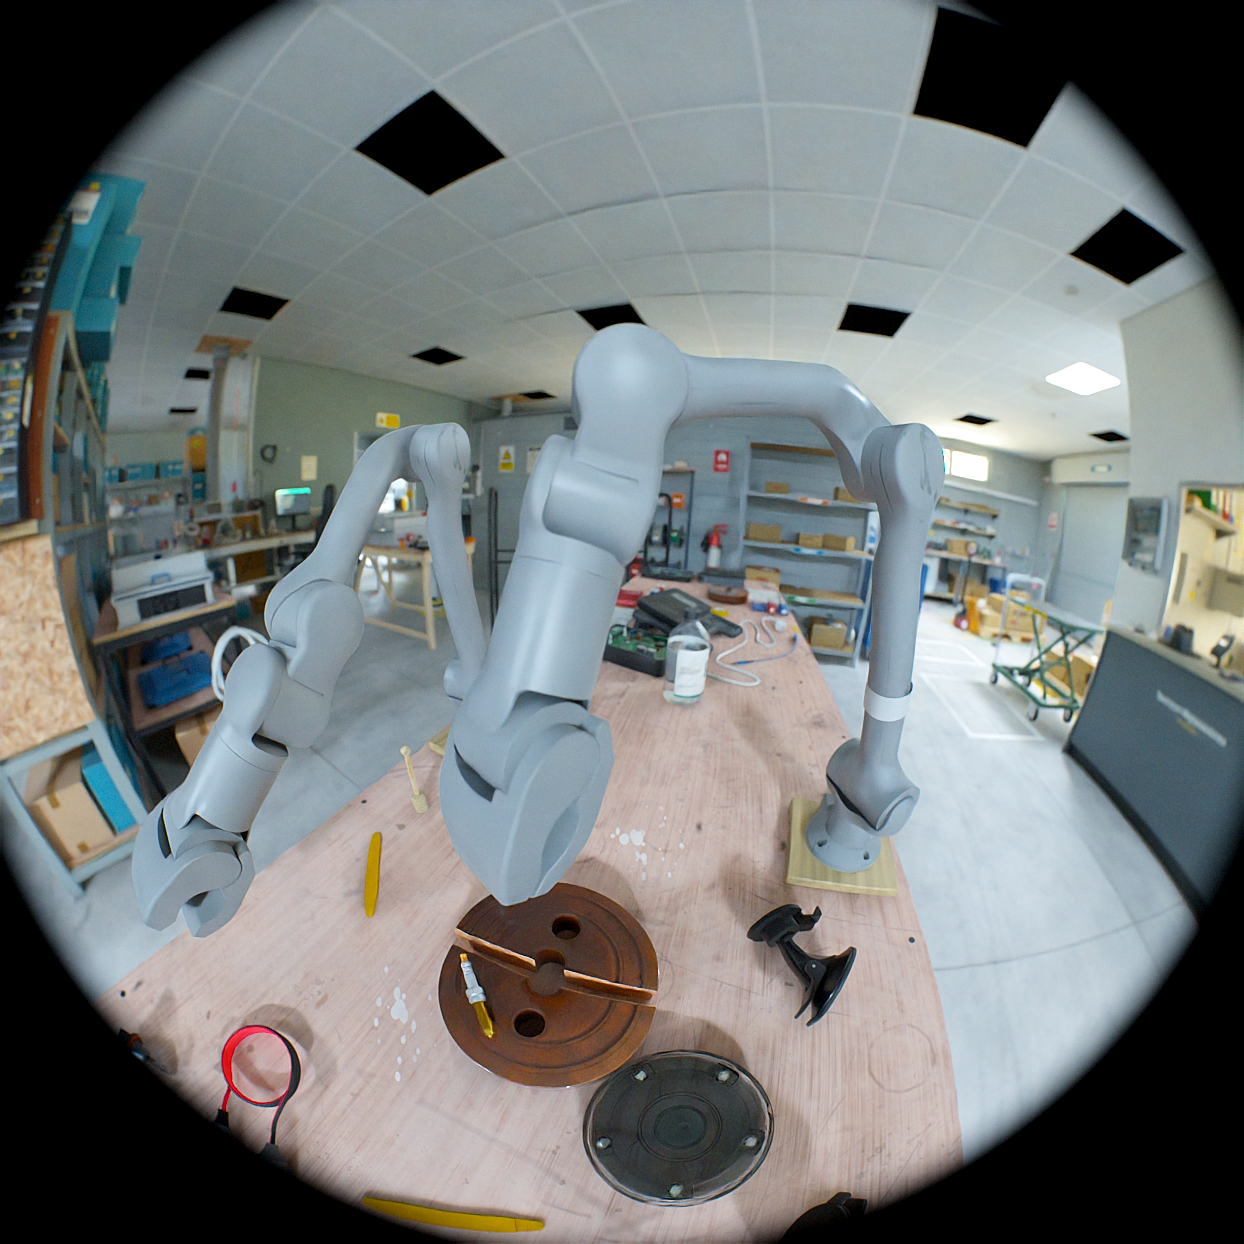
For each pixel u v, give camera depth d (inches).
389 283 82.14
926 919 27.53
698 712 28.46
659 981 8.98
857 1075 3.88
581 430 7.39
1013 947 17.09
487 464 165.16
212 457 96.27
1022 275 38.28
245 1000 3.70
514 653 7.11
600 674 34.28
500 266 83.59
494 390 223.57
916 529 9.19
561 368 183.07
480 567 178.06
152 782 26.90
